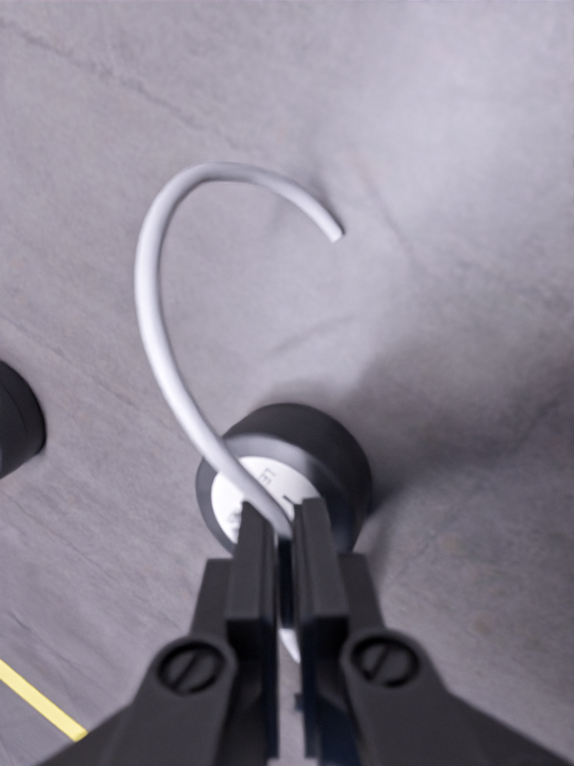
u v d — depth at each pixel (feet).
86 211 0.499
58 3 0.428
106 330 0.546
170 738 0.177
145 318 0.248
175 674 0.209
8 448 0.597
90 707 0.914
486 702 0.525
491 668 0.506
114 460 0.621
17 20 0.451
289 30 0.364
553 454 0.401
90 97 0.450
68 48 0.441
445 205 0.366
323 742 0.221
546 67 0.312
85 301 0.543
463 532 0.461
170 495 0.603
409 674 0.211
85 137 0.468
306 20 0.357
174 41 0.401
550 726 0.503
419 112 0.351
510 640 0.484
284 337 0.461
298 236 0.420
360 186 0.386
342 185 0.391
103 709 0.895
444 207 0.367
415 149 0.361
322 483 0.410
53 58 0.450
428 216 0.374
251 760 0.218
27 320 0.592
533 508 0.425
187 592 0.661
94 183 0.483
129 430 0.590
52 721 1.011
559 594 0.444
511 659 0.492
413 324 0.409
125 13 0.408
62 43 0.441
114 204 0.482
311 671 0.240
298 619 0.282
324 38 0.357
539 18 0.304
